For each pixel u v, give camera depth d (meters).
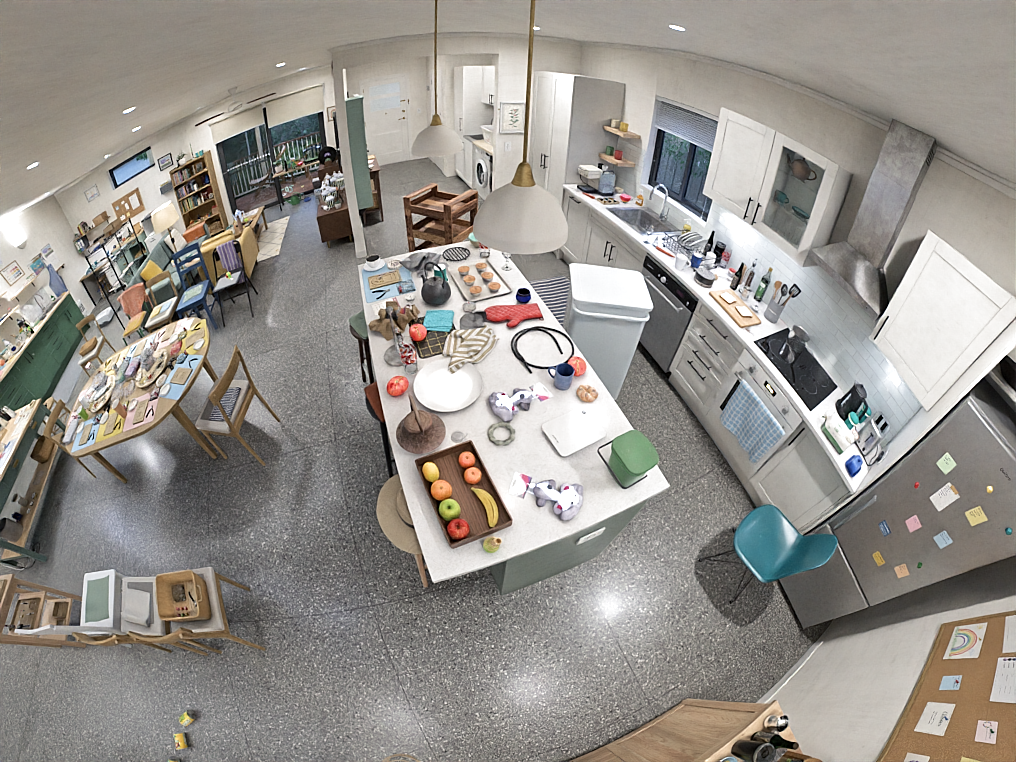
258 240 4.621
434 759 1.115
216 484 2.118
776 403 1.795
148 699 0.848
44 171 0.922
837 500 1.388
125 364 1.807
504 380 1.691
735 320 2.060
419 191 3.479
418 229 3.800
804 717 0.741
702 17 0.749
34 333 2.014
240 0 0.421
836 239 1.486
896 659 0.588
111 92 0.546
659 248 2.569
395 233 4.469
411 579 1.890
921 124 0.516
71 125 0.575
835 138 1.154
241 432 2.447
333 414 2.625
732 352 2.124
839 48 0.422
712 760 0.579
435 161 6.527
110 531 1.562
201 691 1.049
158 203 4.025
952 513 0.586
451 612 1.774
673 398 2.826
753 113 1.650
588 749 1.169
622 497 1.328
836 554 1.266
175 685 1.000
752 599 1.707
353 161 3.395
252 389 2.233
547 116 3.193
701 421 2.657
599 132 3.063
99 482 1.815
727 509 2.176
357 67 4.808
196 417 2.490
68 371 2.704
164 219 2.472
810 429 1.557
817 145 1.309
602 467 1.415
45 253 2.344
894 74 0.356
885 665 0.616
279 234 4.682
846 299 1.545
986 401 0.536
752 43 0.823
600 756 1.018
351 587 1.812
